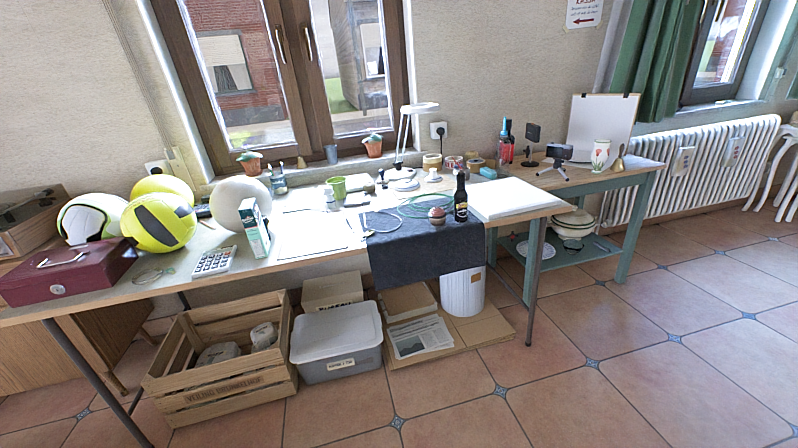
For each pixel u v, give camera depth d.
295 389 1.402
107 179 1.451
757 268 1.883
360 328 1.481
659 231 2.336
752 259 1.960
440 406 1.310
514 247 1.925
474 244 1.120
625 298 1.762
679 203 2.193
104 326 1.381
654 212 2.175
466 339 1.573
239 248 1.098
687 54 1.607
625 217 2.153
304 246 1.061
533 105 1.794
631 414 1.214
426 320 1.697
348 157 1.779
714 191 2.229
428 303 1.739
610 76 1.799
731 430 1.135
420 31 1.500
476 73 1.644
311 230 1.163
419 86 1.604
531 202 1.171
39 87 1.262
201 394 1.274
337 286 1.722
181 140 1.456
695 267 1.941
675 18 1.475
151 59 1.308
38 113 1.295
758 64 2.125
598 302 1.753
